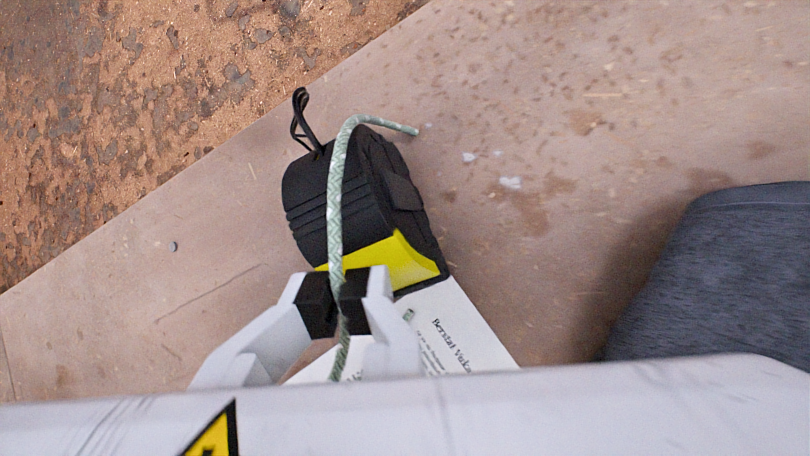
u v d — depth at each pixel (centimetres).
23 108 173.9
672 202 15.4
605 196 16.3
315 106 21.9
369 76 20.7
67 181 160.4
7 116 178.9
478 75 18.5
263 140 23.3
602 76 16.5
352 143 12.4
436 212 19.1
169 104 138.3
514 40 17.9
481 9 18.5
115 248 28.3
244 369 7.0
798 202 11.6
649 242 15.7
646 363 5.4
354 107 21.0
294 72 117.9
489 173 18.2
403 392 5.4
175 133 136.9
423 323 19.2
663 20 15.7
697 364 5.2
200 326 24.9
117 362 27.9
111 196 149.5
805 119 14.0
